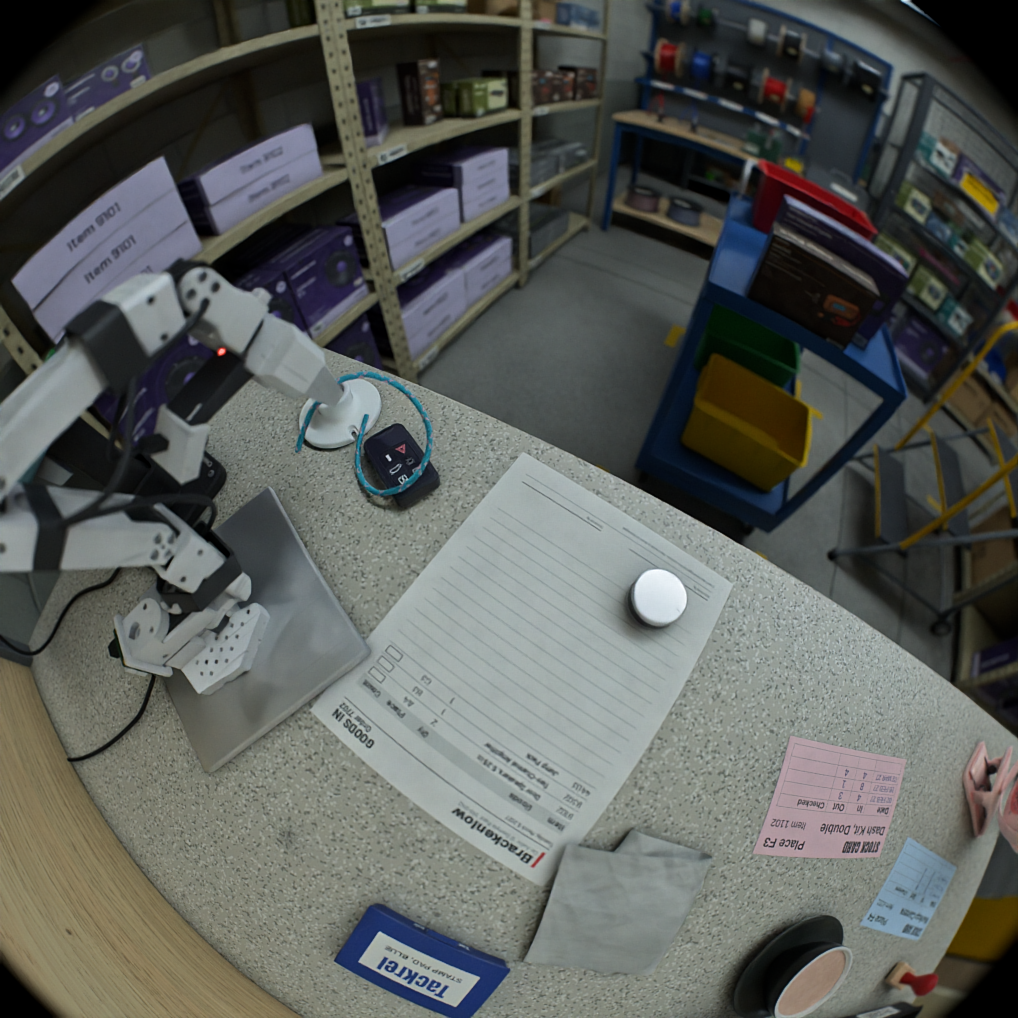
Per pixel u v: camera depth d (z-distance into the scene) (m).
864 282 0.476
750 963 0.152
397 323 1.307
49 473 0.203
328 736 0.268
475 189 1.259
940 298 1.172
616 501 0.347
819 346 0.628
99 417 0.823
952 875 0.130
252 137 0.728
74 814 0.171
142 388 0.651
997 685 0.715
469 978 0.170
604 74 1.251
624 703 0.276
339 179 0.756
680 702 0.274
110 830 0.199
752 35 0.740
